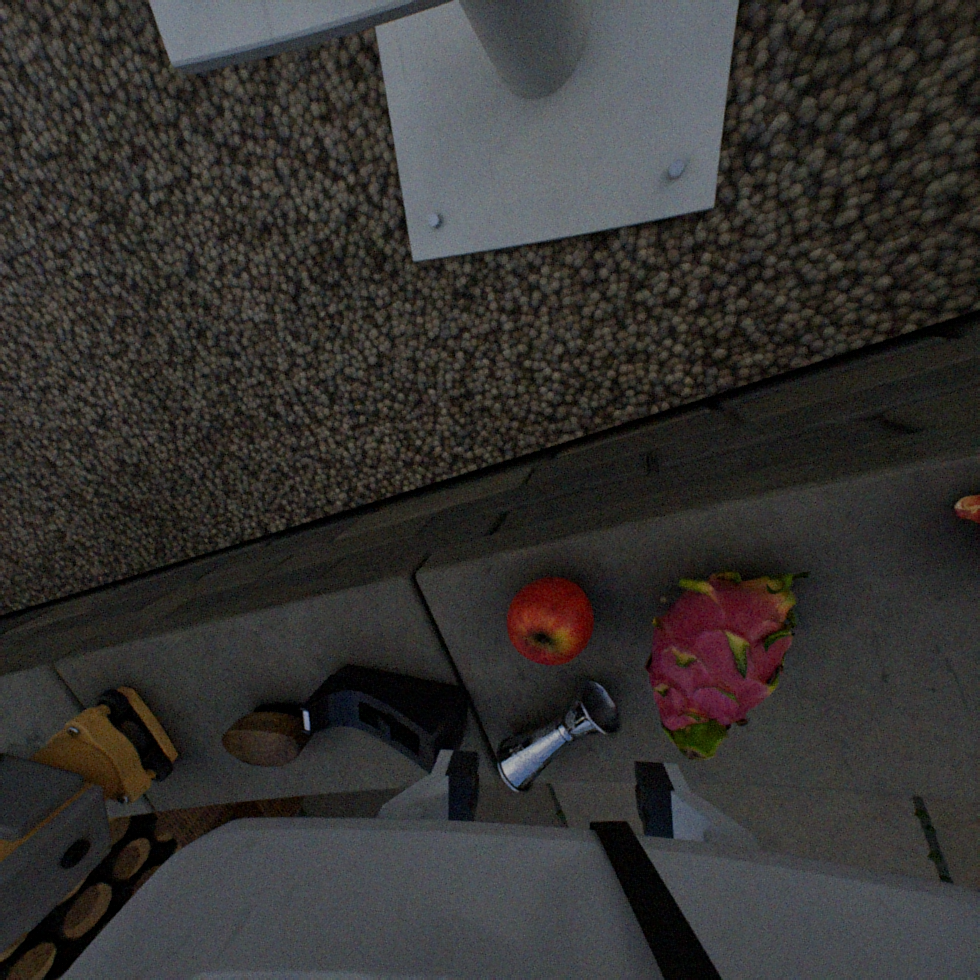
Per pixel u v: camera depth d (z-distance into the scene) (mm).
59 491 1212
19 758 536
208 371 970
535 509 562
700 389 726
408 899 109
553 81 622
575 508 512
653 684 309
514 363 790
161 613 788
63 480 1194
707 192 634
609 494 515
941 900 114
